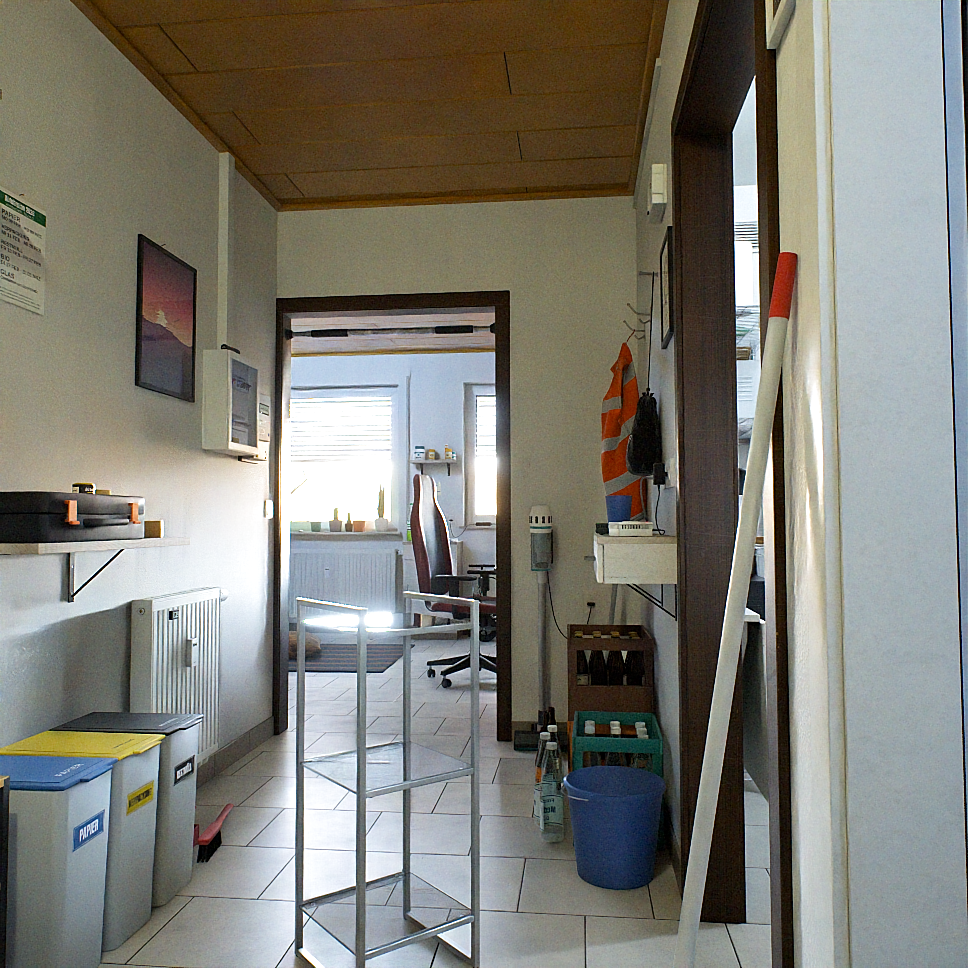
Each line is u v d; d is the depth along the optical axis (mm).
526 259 3889
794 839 1055
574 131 3260
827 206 875
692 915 988
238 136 3294
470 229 3925
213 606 3067
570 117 3147
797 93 1012
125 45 2623
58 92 2338
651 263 3050
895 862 832
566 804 2943
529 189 3830
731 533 2114
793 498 1046
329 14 2503
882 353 856
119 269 2641
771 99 1114
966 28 982
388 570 7295
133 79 2734
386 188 3814
